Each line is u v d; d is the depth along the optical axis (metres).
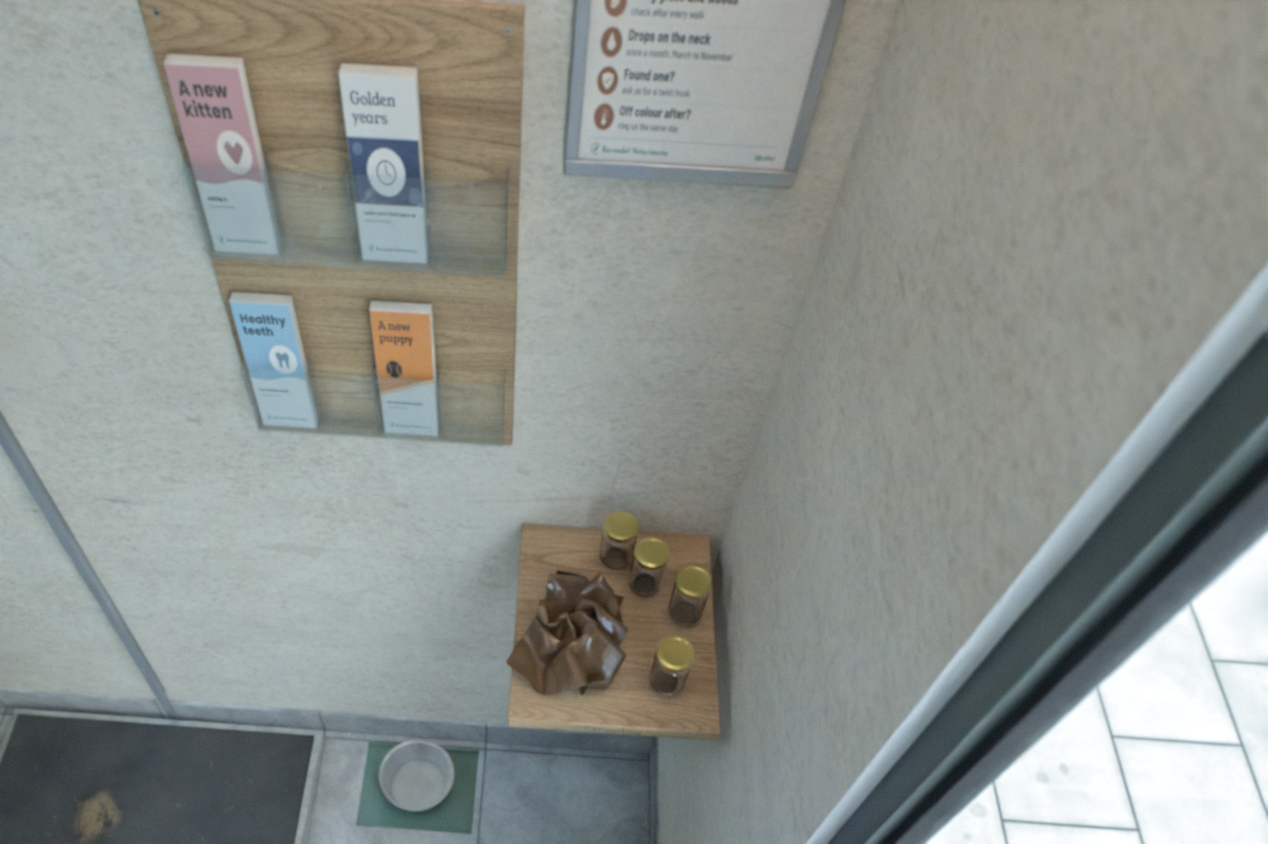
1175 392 0.497
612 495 1.570
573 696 1.469
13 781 2.216
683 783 1.882
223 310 1.304
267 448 1.531
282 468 1.569
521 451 1.497
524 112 1.048
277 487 1.611
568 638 1.449
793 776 1.128
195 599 1.922
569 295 1.245
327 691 2.214
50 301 1.312
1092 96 0.585
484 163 1.090
